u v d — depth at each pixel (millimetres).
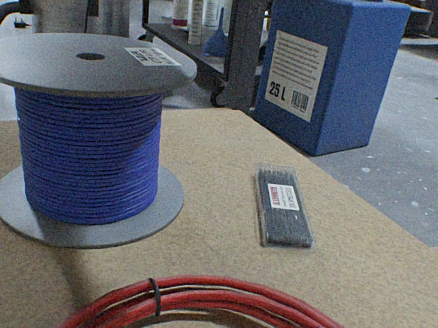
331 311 491
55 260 513
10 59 500
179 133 878
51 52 545
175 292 470
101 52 572
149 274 510
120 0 1424
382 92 1312
